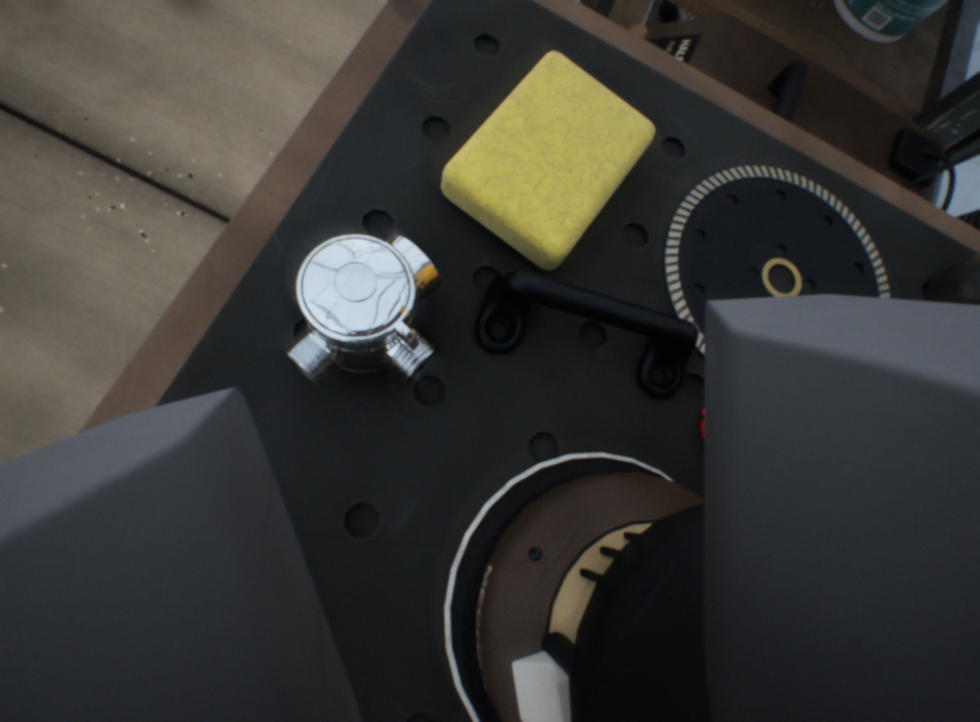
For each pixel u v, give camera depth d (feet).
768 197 0.938
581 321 0.821
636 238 0.887
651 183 0.904
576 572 0.552
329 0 4.202
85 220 3.479
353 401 0.729
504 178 0.769
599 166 0.805
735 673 0.189
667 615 0.359
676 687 0.336
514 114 0.797
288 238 0.762
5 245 3.353
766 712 0.172
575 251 0.847
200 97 3.818
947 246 1.002
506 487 0.736
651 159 0.915
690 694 0.333
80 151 3.572
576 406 0.789
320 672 0.217
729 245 0.899
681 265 0.872
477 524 0.717
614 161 0.813
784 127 1.007
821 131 2.242
